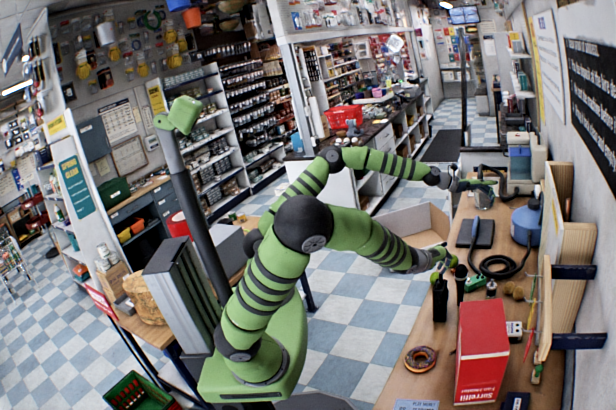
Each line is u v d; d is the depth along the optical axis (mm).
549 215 1006
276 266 632
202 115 4562
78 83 3253
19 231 6131
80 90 3289
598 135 667
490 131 5782
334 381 2021
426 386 950
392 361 2058
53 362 2469
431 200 3954
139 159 4083
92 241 3171
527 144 1859
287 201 619
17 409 1817
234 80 5029
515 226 1452
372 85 10132
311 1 3016
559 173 1098
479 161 2660
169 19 4241
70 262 3688
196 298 1055
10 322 3178
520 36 2815
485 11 5698
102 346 2675
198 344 1033
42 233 6399
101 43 2958
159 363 2419
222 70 4757
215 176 4873
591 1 102
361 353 2194
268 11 3283
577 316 796
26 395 2006
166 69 4314
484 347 751
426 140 5978
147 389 1863
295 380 944
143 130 4119
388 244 742
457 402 836
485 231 1599
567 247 760
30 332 2954
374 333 2338
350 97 8033
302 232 588
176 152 890
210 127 5063
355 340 2321
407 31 6648
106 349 2632
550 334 550
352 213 665
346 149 1278
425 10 7280
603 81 555
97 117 3352
